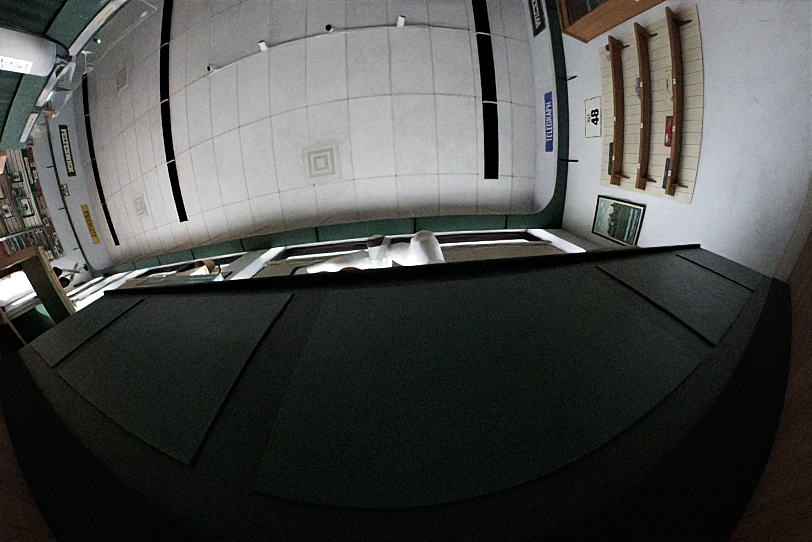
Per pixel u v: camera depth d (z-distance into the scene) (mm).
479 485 107
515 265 487
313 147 2464
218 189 2490
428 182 2840
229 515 64
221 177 2419
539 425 145
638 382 145
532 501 86
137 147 1725
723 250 502
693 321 184
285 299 390
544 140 2407
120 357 164
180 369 189
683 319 199
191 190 2390
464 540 70
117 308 307
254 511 75
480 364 231
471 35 1848
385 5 1567
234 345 257
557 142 2158
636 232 1293
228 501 74
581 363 199
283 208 2794
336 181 2719
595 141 1547
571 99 1648
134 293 419
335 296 397
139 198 2145
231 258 2536
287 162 2512
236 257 2540
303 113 2235
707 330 153
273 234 2206
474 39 1880
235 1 1075
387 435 157
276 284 458
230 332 284
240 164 2396
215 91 1776
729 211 428
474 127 2519
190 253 2146
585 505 68
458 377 217
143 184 2074
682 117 565
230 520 60
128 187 1984
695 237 717
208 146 2152
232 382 194
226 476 94
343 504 95
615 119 1109
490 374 215
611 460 91
